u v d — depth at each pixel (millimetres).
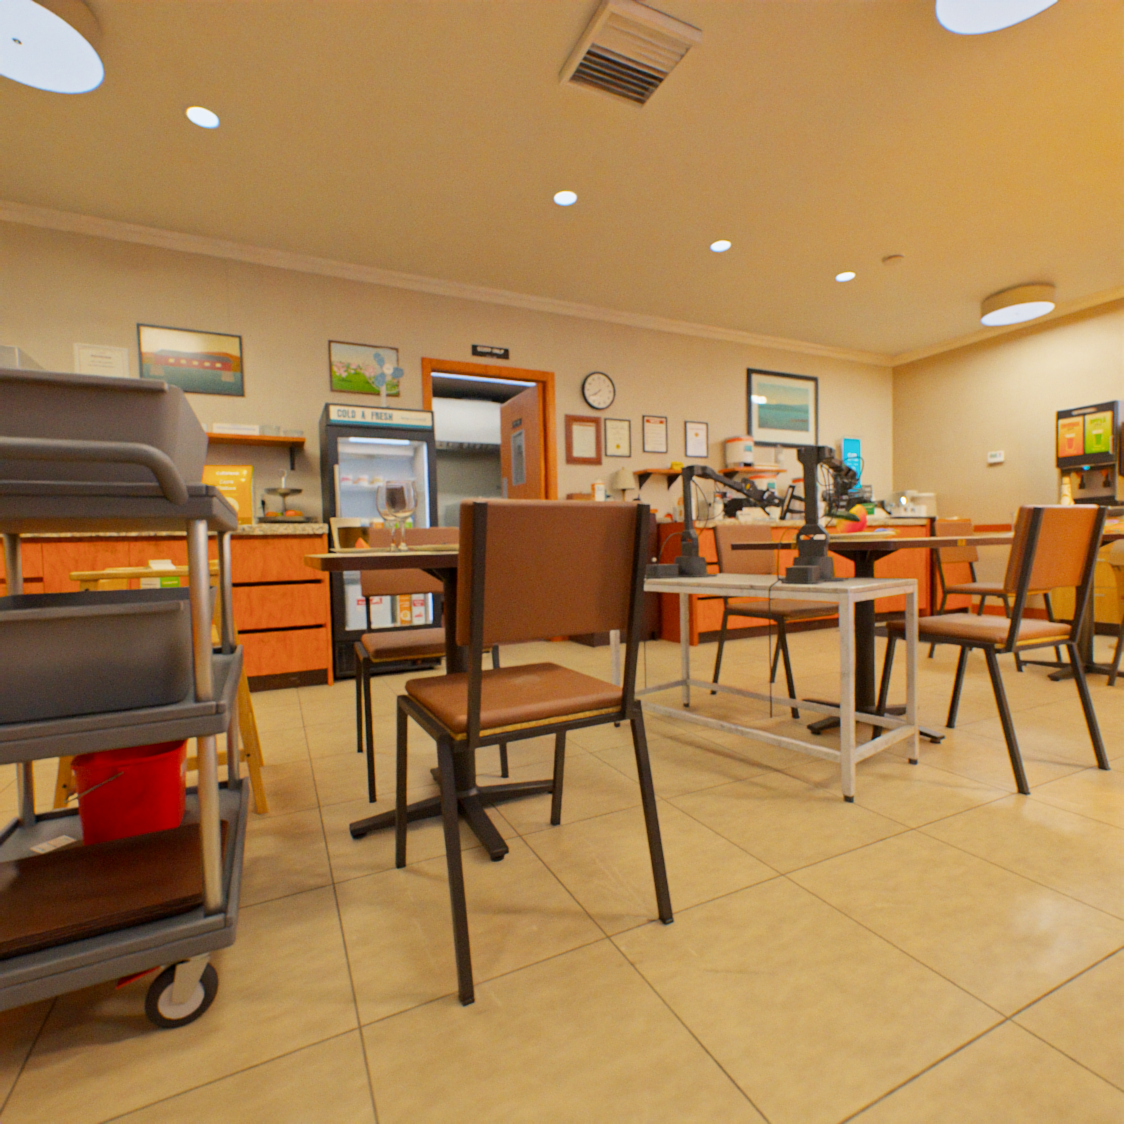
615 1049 905
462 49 2293
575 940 1153
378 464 4015
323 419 3530
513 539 1048
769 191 3268
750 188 3235
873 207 3459
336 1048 922
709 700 2858
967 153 3003
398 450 3827
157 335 3533
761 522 4590
